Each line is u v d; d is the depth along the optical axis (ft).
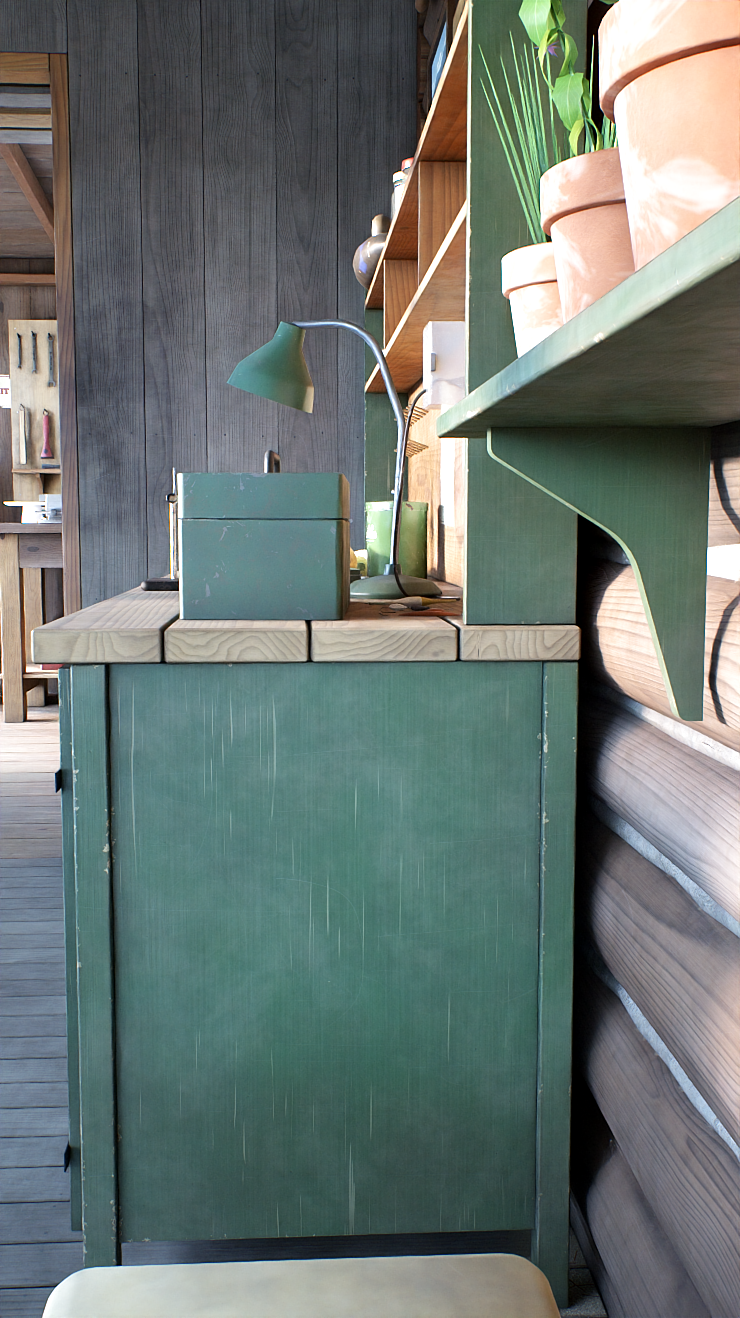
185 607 4.745
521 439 3.184
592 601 4.632
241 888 4.522
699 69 1.783
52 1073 6.743
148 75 10.276
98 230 10.376
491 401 2.606
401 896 4.559
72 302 10.422
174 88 10.298
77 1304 2.810
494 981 4.612
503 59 4.308
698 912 3.816
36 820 12.515
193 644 4.382
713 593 3.484
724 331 1.621
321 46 10.331
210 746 4.463
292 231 10.466
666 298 1.410
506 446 3.183
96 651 4.364
